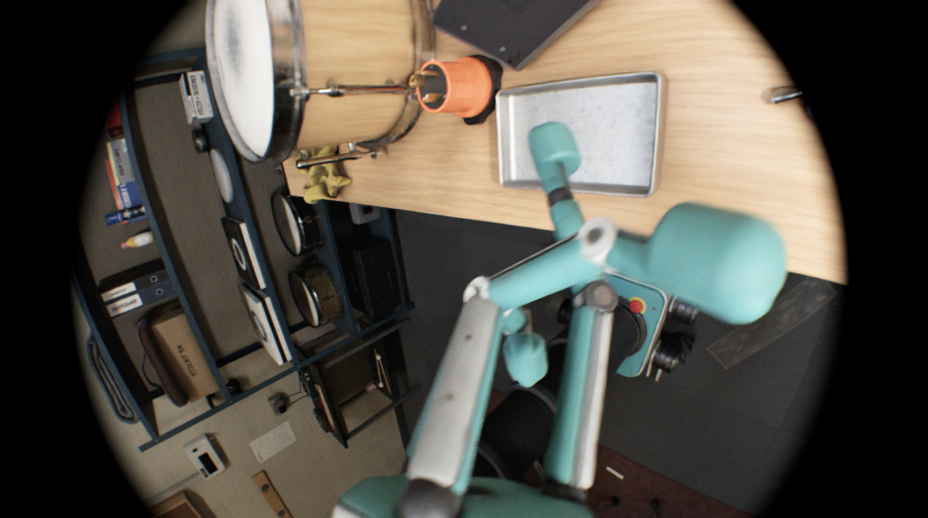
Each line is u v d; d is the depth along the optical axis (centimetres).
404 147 50.2
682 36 23.1
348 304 198.6
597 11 26.5
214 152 144.5
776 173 22.1
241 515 220.1
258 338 199.9
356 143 53.8
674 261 7.1
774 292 6.2
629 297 85.6
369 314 216.5
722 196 25.5
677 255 7.1
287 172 84.9
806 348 88.6
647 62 25.6
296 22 27.6
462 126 41.4
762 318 96.5
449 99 32.8
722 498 124.0
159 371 136.8
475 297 12.7
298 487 252.8
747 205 24.4
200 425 191.0
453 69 32.3
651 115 26.7
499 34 27.5
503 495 10.6
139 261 153.7
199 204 169.7
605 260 9.3
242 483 217.5
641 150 28.3
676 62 24.2
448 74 31.7
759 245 5.9
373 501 8.8
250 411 213.9
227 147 135.9
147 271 137.3
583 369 12.2
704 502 130.3
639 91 26.6
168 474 178.9
